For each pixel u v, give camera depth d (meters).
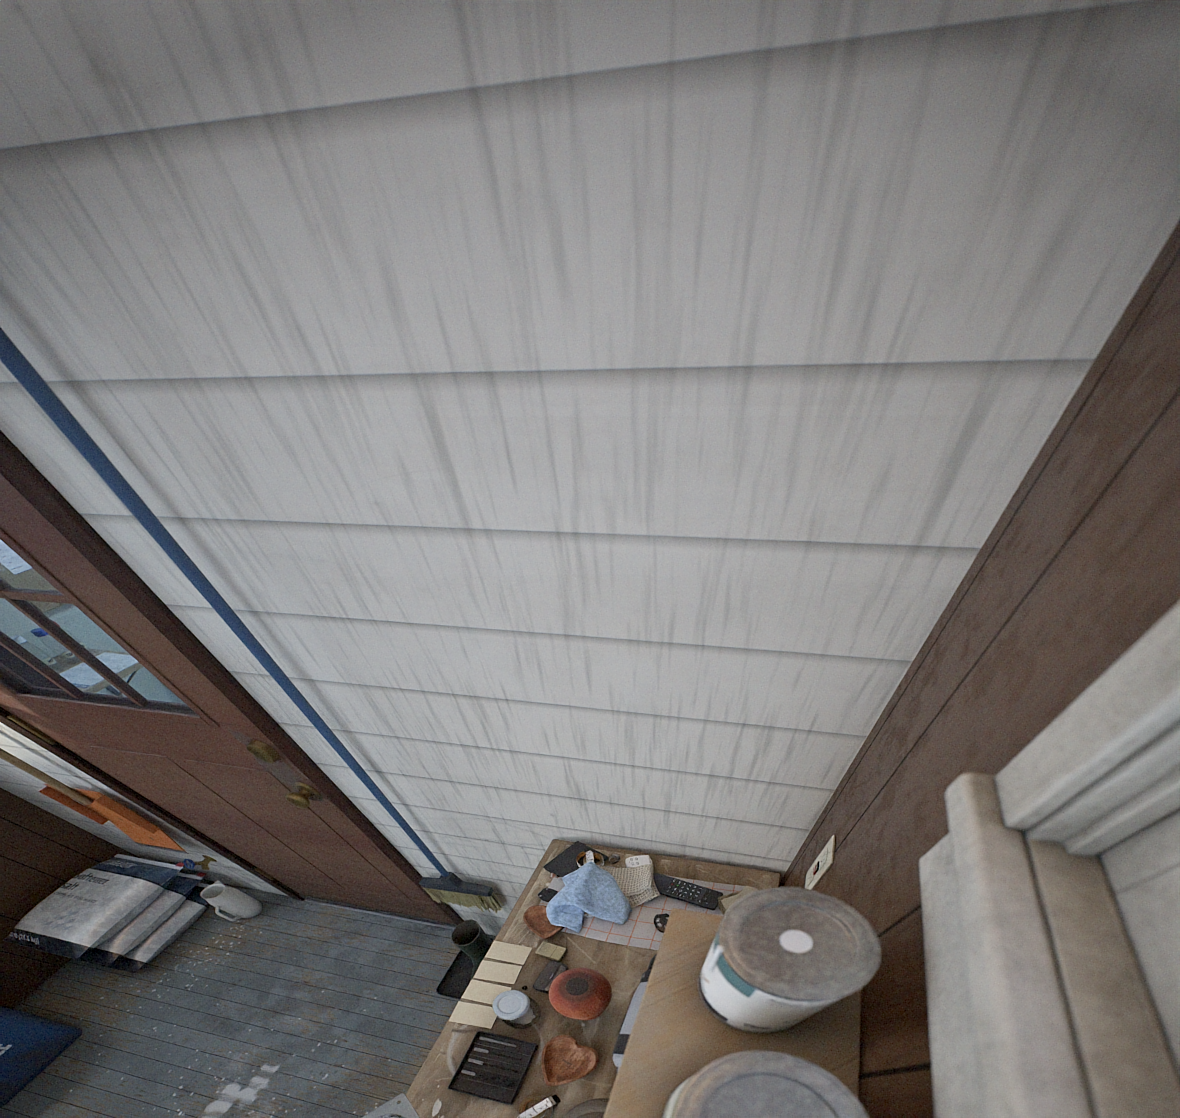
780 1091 0.232
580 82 0.258
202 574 0.565
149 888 1.769
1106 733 0.186
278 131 0.293
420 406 0.402
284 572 0.580
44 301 0.394
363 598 0.589
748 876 0.929
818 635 0.504
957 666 0.383
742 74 0.246
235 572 0.596
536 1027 0.755
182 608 0.671
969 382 0.323
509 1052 0.728
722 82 0.249
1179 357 0.224
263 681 0.778
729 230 0.289
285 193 0.314
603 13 0.240
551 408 0.384
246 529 0.539
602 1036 0.742
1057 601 0.267
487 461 0.427
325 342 0.378
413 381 0.388
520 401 0.384
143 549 0.595
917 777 0.401
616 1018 0.759
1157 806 0.189
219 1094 1.551
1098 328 0.292
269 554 0.562
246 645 0.642
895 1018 0.319
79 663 1.581
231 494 0.507
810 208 0.277
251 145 0.300
